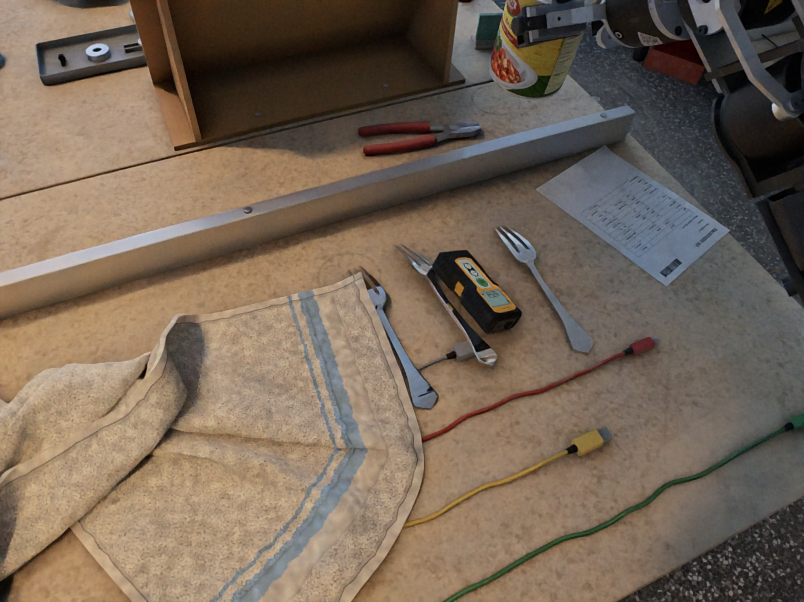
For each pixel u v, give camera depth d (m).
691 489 0.578
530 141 0.806
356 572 0.505
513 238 0.750
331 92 0.920
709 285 0.733
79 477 0.529
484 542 0.541
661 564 0.535
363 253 0.740
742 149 0.365
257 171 0.820
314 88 0.925
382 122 0.894
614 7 0.417
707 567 1.296
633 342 0.678
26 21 1.026
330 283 0.710
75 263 0.649
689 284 0.732
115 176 0.803
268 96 0.908
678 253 0.761
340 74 0.950
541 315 0.695
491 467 0.584
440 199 0.802
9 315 0.660
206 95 0.904
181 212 0.768
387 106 0.918
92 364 0.590
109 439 0.545
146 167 0.816
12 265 0.706
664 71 2.432
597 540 0.546
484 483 0.574
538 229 0.777
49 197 0.775
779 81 0.328
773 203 0.337
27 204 0.766
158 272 0.706
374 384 0.624
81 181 0.795
